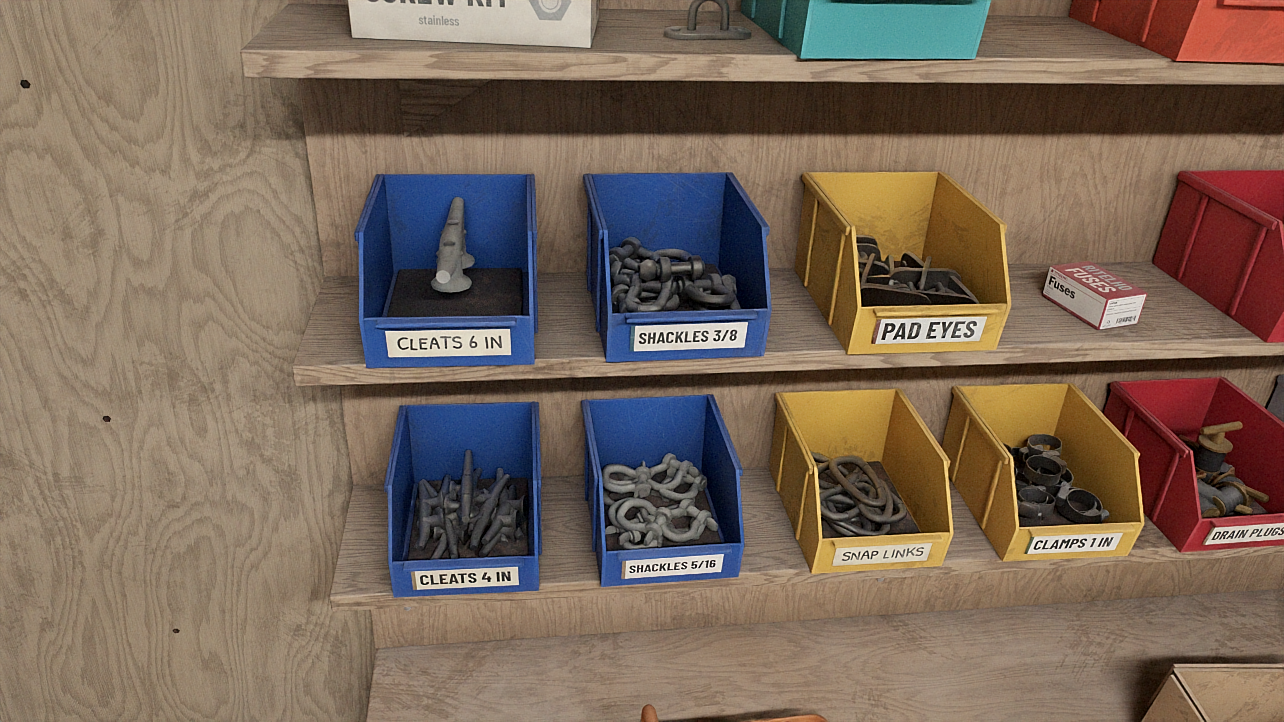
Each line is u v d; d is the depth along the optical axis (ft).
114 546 3.275
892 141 2.842
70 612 3.390
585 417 3.039
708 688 3.482
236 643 3.555
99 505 3.187
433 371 2.432
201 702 3.678
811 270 2.822
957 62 2.204
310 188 2.751
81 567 3.301
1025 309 2.812
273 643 3.577
